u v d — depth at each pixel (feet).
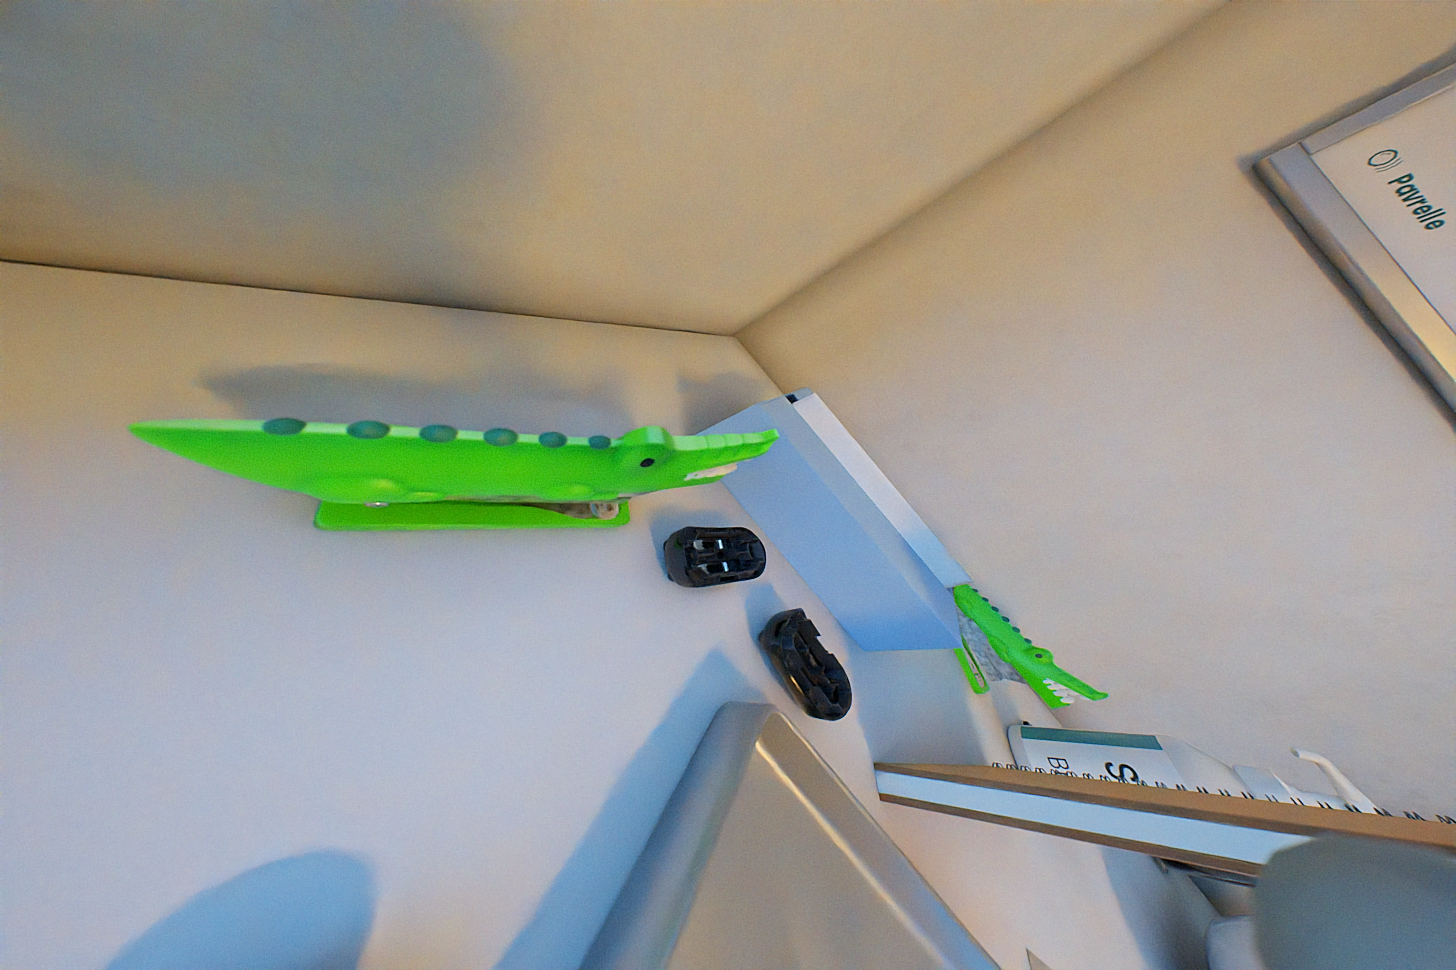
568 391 0.592
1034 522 1.225
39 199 0.259
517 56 0.302
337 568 0.292
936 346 1.160
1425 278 0.729
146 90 0.234
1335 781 0.683
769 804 0.416
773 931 0.347
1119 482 1.086
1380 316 0.776
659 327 1.015
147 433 0.199
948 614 0.696
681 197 0.553
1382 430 0.840
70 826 0.178
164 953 0.176
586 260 0.595
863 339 1.245
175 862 0.189
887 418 1.307
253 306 0.357
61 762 0.184
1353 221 0.733
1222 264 0.851
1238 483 0.976
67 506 0.226
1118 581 1.183
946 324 1.127
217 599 0.245
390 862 0.232
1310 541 0.958
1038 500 1.196
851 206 0.836
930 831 0.583
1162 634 1.184
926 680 0.865
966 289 1.074
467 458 0.279
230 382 0.313
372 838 0.233
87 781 0.186
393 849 0.236
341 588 0.287
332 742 0.243
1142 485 1.065
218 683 0.227
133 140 0.252
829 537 0.683
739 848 0.368
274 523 0.283
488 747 0.293
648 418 0.702
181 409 0.284
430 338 0.473
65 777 0.183
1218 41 0.747
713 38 0.358
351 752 0.246
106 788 0.188
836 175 0.686
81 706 0.195
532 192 0.430
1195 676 1.188
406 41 0.265
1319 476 0.908
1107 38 0.656
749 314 1.275
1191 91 0.783
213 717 0.219
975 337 1.107
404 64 0.277
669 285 0.805
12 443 0.226
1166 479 1.037
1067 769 0.872
